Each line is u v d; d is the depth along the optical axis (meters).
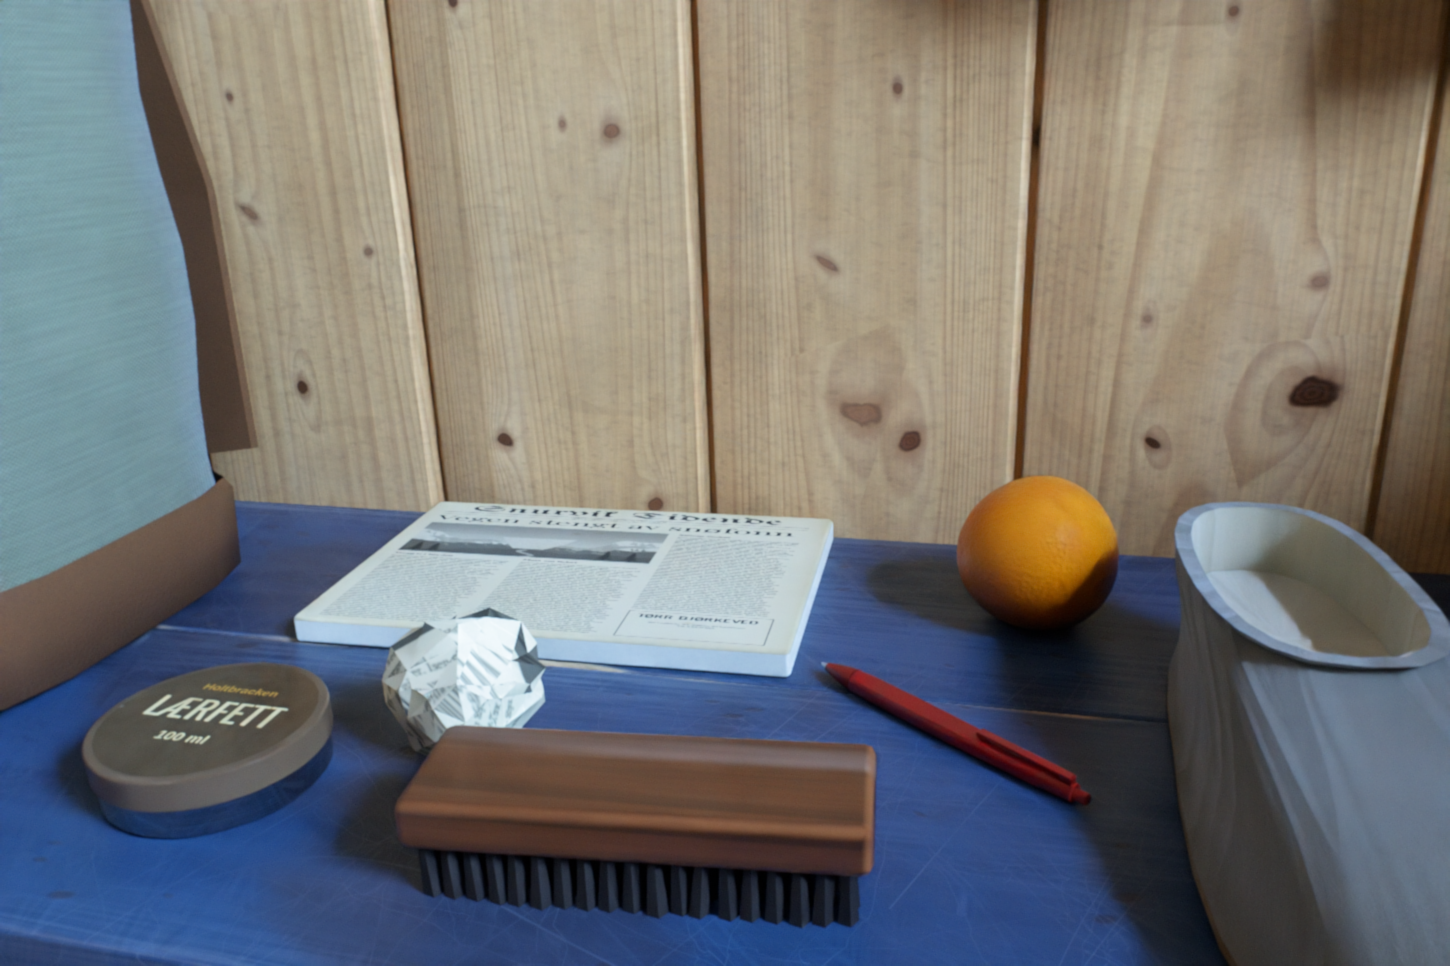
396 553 0.602
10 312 0.459
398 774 0.429
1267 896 0.308
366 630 0.526
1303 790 0.317
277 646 0.534
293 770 0.408
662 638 0.499
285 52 0.629
